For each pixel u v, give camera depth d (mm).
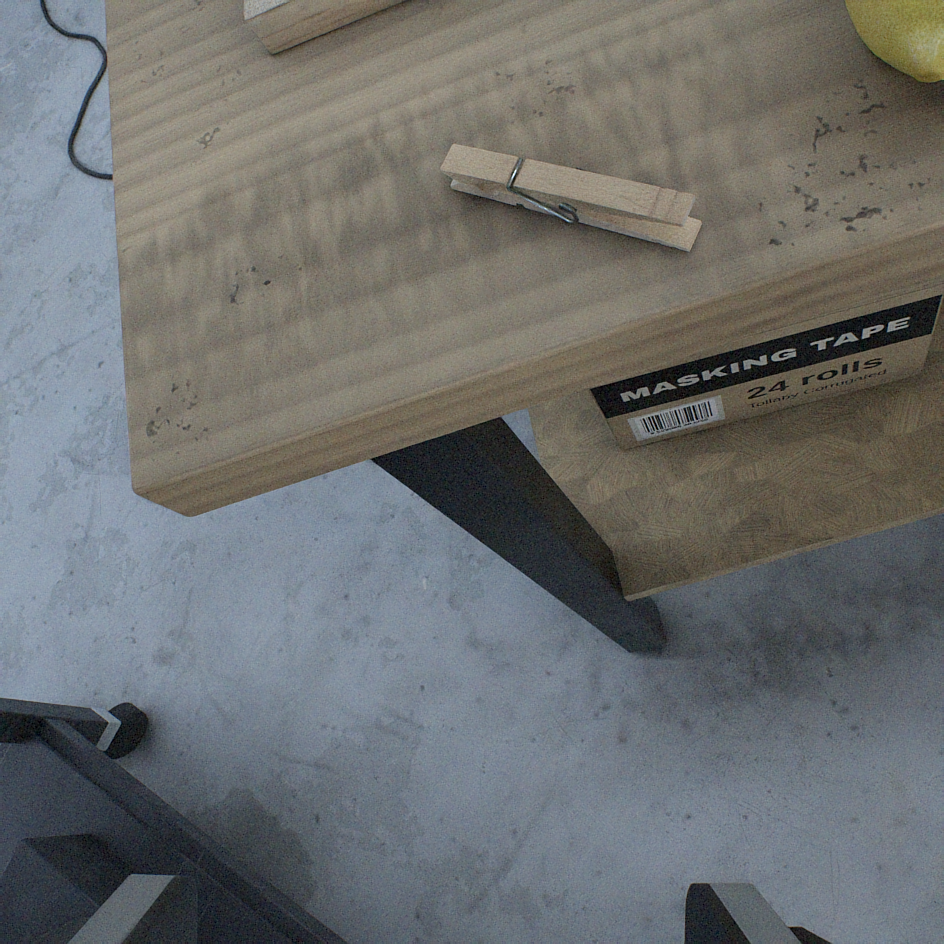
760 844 994
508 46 325
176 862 954
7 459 1474
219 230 340
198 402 321
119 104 377
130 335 339
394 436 319
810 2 293
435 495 493
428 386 295
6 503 1448
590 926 1021
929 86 273
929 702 983
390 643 1188
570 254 293
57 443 1451
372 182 325
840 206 271
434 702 1149
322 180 332
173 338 332
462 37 332
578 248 293
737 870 993
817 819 984
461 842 1090
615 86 306
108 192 1577
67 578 1371
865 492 776
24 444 1472
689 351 304
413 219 315
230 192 344
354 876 1116
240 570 1285
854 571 1045
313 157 337
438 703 1147
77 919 102
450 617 1174
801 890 969
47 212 1610
